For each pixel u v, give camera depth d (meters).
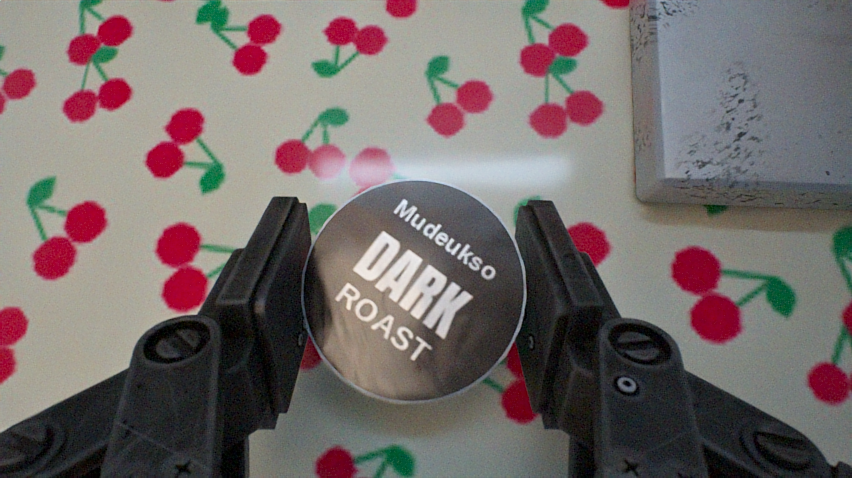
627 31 0.148
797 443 0.067
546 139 0.142
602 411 0.065
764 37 0.126
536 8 0.151
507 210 0.137
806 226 0.132
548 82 0.146
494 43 0.149
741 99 0.123
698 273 0.131
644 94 0.132
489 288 0.104
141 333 0.135
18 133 0.151
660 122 0.123
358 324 0.103
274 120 0.147
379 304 0.104
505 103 0.145
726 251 0.132
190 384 0.067
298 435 0.127
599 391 0.069
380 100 0.147
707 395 0.075
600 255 0.133
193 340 0.075
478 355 0.101
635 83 0.140
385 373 0.101
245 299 0.079
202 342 0.077
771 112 0.122
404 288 0.105
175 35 0.156
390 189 0.110
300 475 0.124
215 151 0.146
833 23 0.126
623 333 0.081
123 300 0.137
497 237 0.106
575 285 0.084
